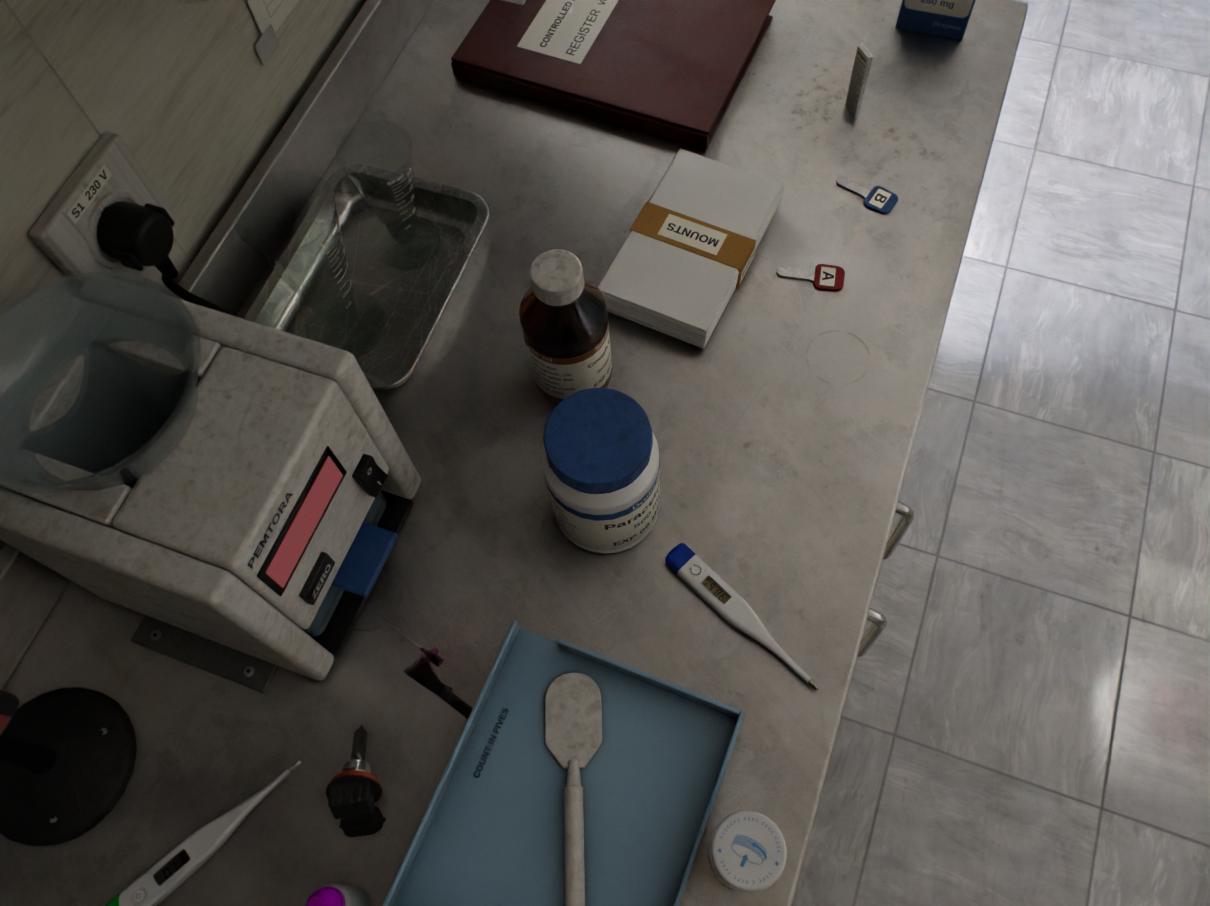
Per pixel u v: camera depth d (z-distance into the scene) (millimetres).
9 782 590
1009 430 1689
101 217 601
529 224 775
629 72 818
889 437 680
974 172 778
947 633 1541
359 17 801
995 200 1906
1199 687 1487
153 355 528
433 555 657
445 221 776
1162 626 1530
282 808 590
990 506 1630
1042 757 1454
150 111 632
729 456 679
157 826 589
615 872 548
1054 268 1831
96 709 611
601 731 579
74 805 585
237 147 725
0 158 537
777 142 801
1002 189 1917
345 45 788
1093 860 1390
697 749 575
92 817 585
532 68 825
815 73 832
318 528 545
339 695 619
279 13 721
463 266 726
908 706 1494
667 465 678
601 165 799
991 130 796
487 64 829
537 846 556
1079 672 1505
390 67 855
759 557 646
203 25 655
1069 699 1488
